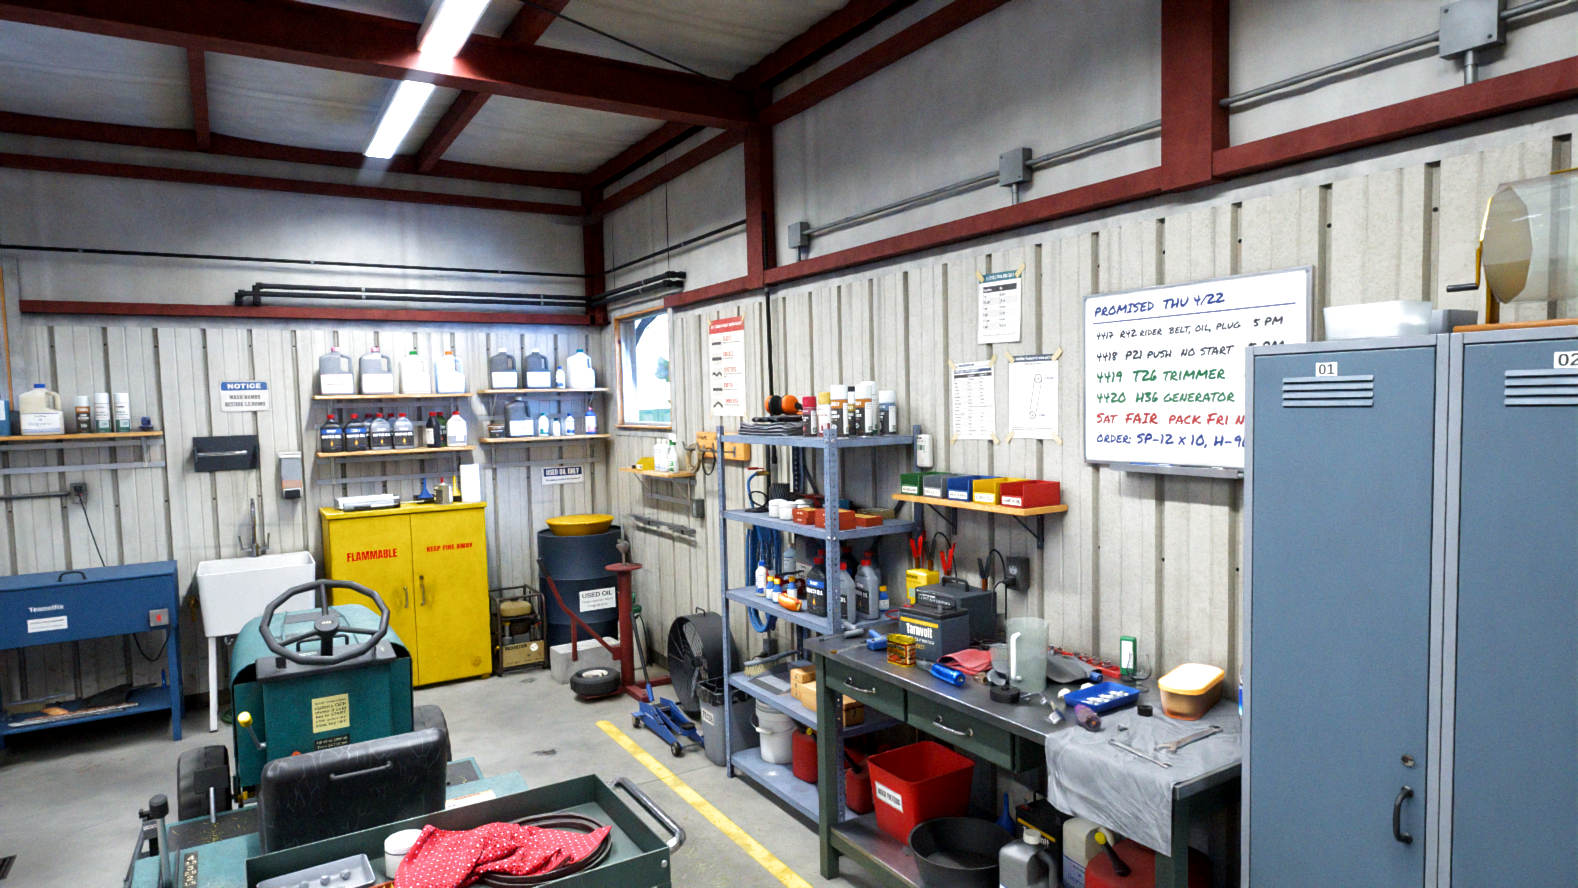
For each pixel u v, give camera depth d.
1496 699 1.568
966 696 2.561
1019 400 3.071
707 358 5.045
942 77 3.317
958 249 3.286
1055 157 2.852
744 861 3.365
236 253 5.272
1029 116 2.975
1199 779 1.981
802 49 3.955
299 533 5.499
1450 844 1.641
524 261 6.146
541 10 3.439
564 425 6.334
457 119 4.703
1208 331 2.455
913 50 3.431
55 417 4.731
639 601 6.116
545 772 4.225
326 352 5.534
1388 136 2.040
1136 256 2.651
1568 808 1.490
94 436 4.794
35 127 4.726
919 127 3.439
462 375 5.782
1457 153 1.953
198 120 4.598
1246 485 1.933
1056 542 2.970
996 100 3.095
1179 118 2.437
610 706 5.122
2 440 4.599
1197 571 2.539
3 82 4.239
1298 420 1.831
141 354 5.052
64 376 4.877
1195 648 2.558
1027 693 2.573
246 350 5.313
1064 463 2.923
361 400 5.647
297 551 5.497
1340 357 1.755
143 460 5.068
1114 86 2.693
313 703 2.758
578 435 6.162
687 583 5.438
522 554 6.220
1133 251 2.658
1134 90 2.638
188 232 5.144
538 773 4.216
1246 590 1.946
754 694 3.877
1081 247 2.818
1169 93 2.458
